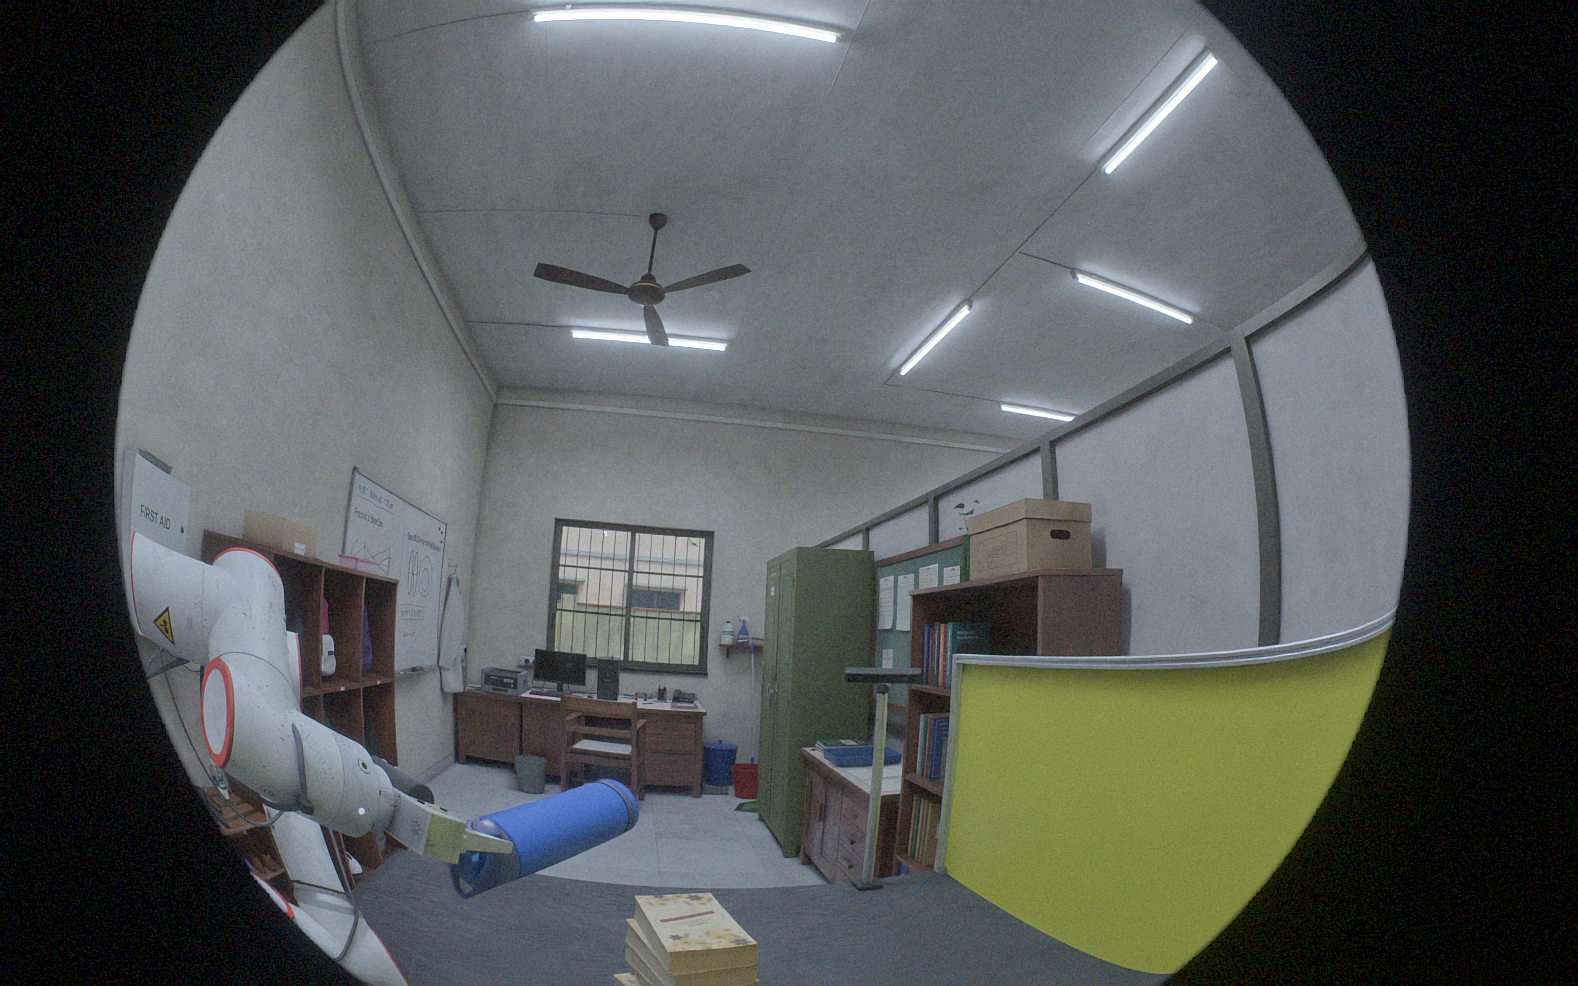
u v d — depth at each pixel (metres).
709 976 0.528
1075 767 0.907
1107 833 0.760
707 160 2.759
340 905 0.348
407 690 3.531
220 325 1.321
